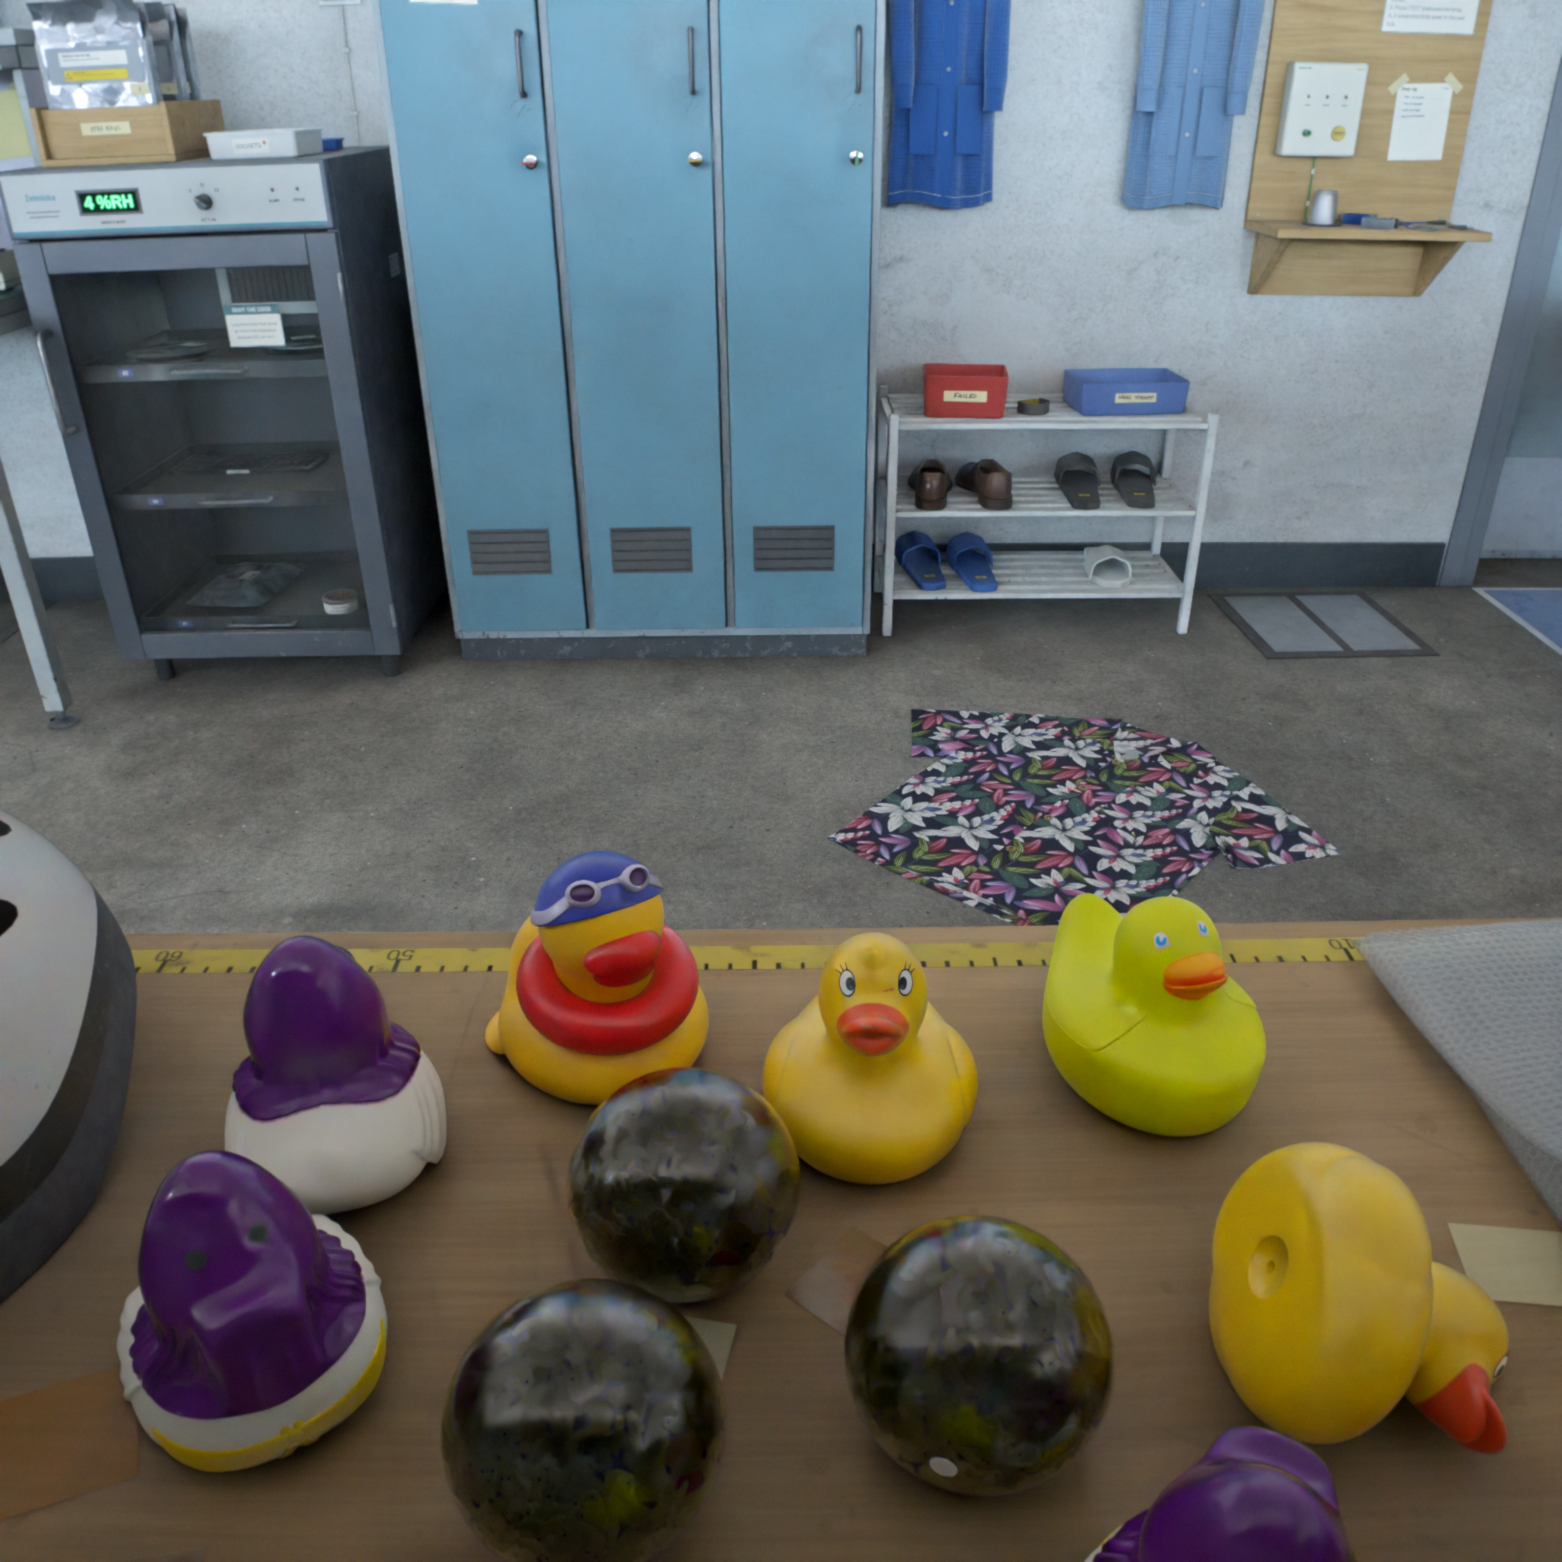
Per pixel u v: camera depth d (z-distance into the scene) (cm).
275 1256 31.4
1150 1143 43.3
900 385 293.2
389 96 223.4
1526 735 245.0
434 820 220.0
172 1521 31.8
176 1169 31.3
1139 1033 41.8
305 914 195.4
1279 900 196.6
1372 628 291.6
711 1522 31.9
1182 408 273.0
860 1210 40.9
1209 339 288.2
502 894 199.9
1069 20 256.3
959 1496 32.4
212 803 225.8
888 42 258.3
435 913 195.4
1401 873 202.8
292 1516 31.9
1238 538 311.8
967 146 260.7
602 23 216.6
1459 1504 31.8
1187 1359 35.9
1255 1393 32.2
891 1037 39.3
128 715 257.8
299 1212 32.7
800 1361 36.0
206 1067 46.9
